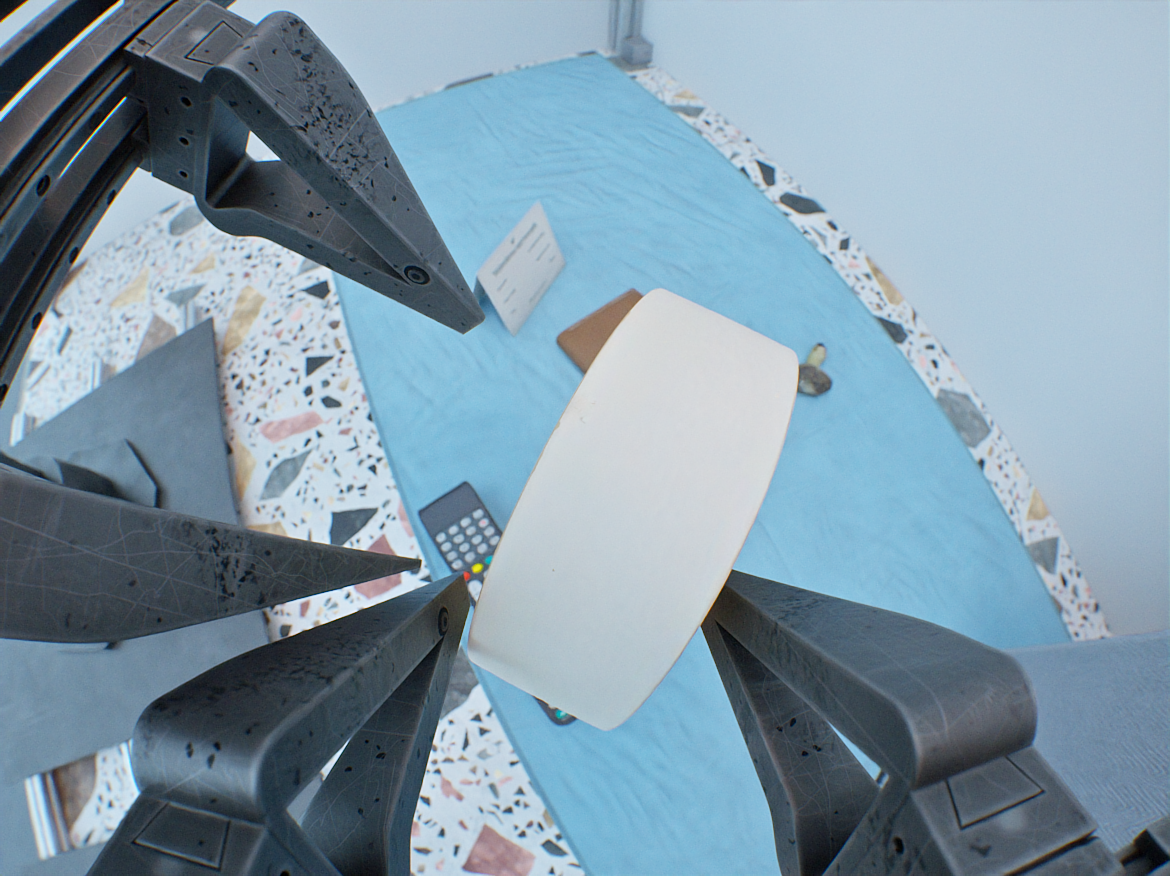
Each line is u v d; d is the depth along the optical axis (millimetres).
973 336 422
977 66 279
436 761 312
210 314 469
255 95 60
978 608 356
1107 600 338
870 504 395
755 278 489
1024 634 343
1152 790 112
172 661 302
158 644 306
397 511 388
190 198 561
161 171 78
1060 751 170
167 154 73
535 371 439
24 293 56
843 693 52
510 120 599
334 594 359
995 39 251
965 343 435
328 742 51
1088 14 182
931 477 406
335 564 77
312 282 483
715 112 623
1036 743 189
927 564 373
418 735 79
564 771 313
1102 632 338
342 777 69
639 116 607
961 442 421
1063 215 277
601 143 577
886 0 313
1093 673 181
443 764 312
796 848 60
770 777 71
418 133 590
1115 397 289
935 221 405
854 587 367
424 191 537
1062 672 204
